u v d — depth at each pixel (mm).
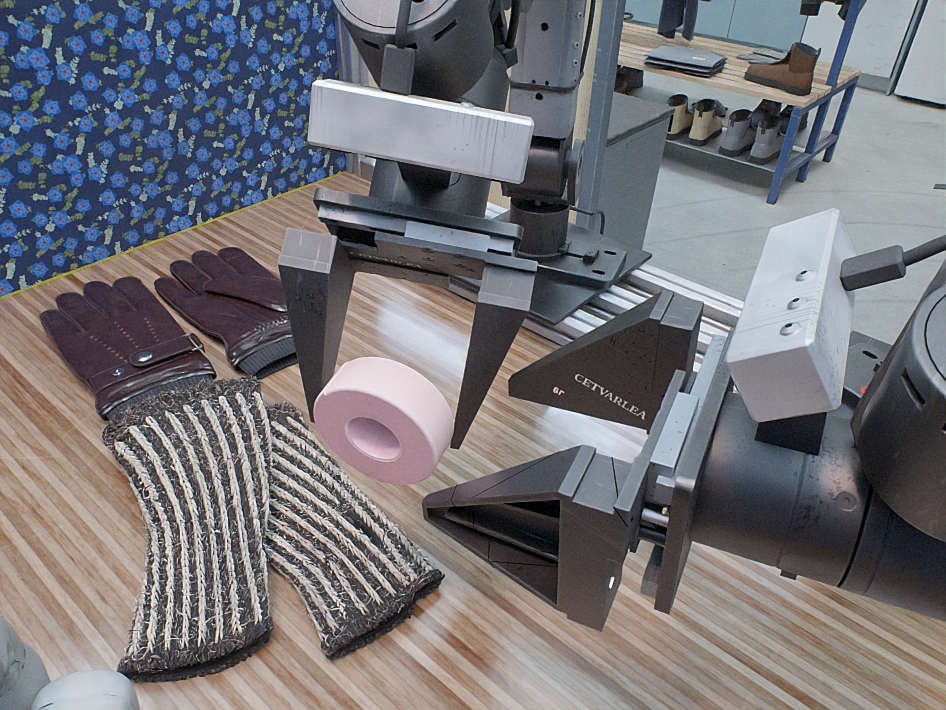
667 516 251
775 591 501
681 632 474
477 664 453
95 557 510
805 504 249
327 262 341
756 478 256
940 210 3189
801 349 196
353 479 576
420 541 528
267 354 682
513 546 298
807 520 249
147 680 436
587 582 257
